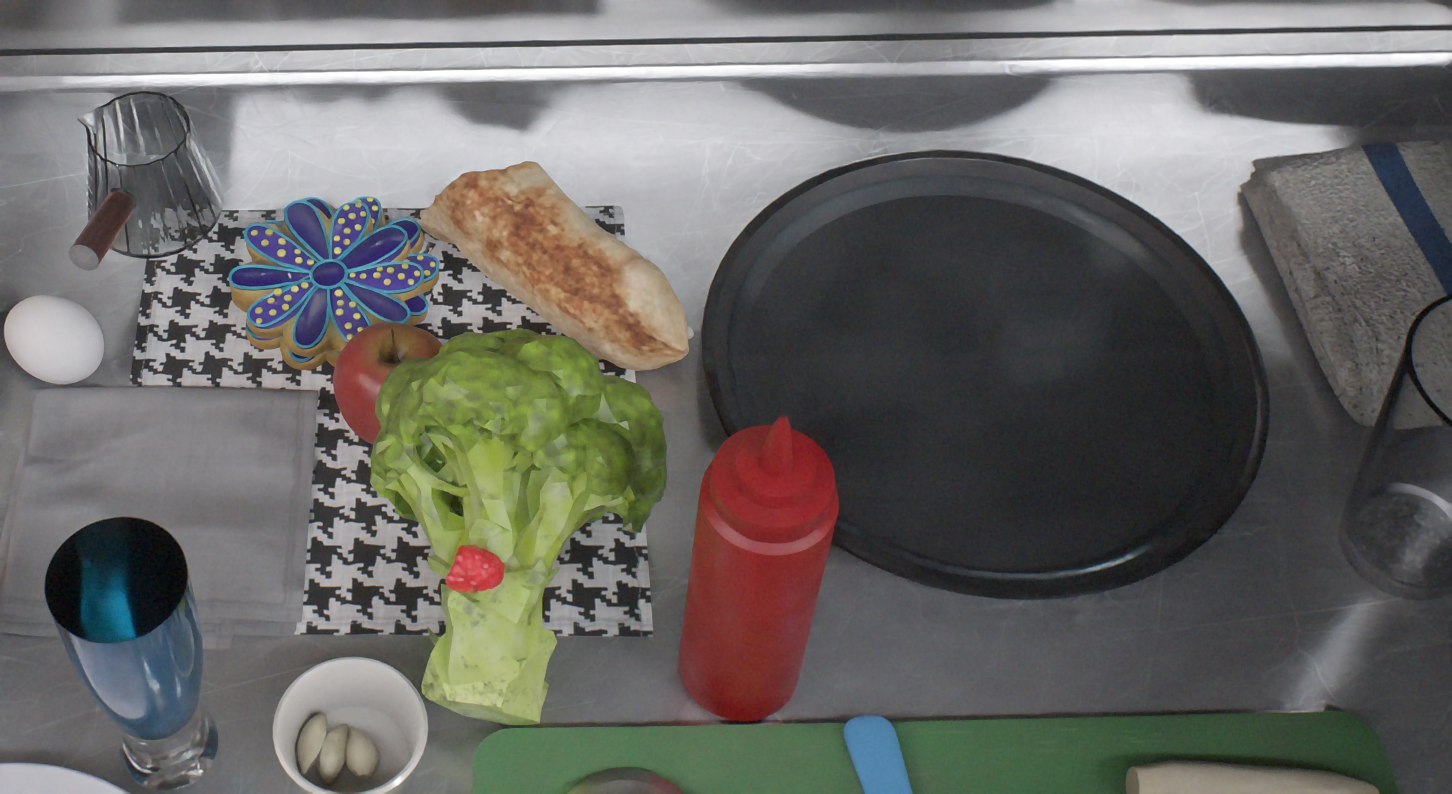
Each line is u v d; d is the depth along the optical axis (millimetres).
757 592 789
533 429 831
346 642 918
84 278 1078
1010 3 1061
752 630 812
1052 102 1083
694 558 816
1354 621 892
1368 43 1059
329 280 1035
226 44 1106
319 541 955
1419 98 1071
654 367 1004
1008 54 1070
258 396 1006
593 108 1099
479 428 851
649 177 1103
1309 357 993
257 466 981
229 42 1104
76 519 967
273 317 1020
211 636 921
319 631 922
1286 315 1012
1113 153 1095
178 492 974
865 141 1112
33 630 929
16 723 899
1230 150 1091
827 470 772
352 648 916
